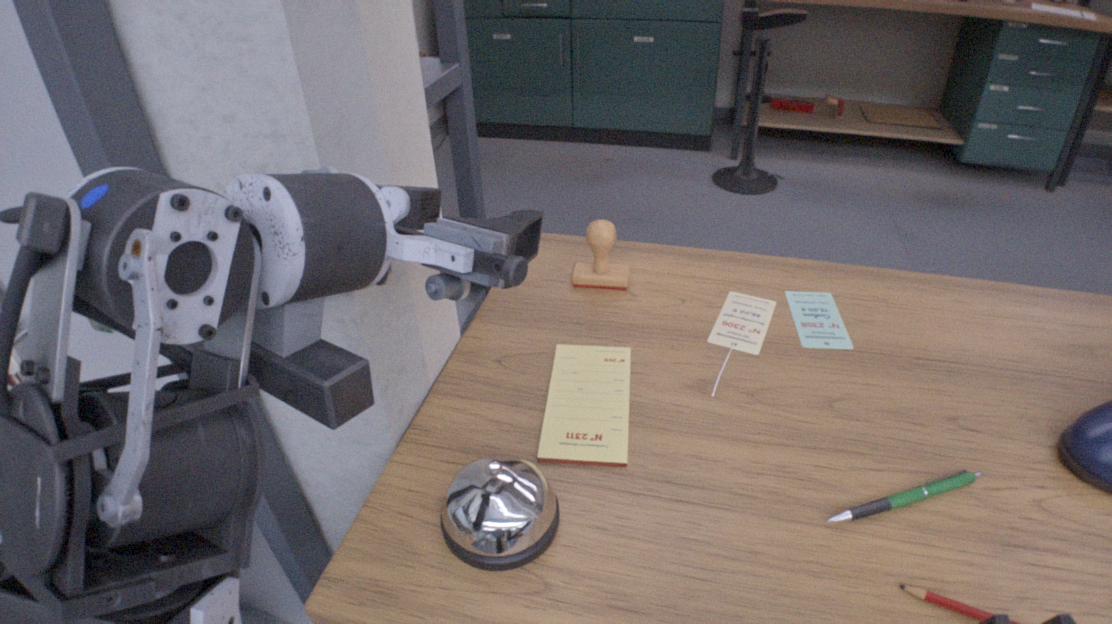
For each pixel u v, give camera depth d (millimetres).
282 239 238
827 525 423
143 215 189
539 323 632
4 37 329
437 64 780
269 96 345
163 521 204
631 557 413
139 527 197
